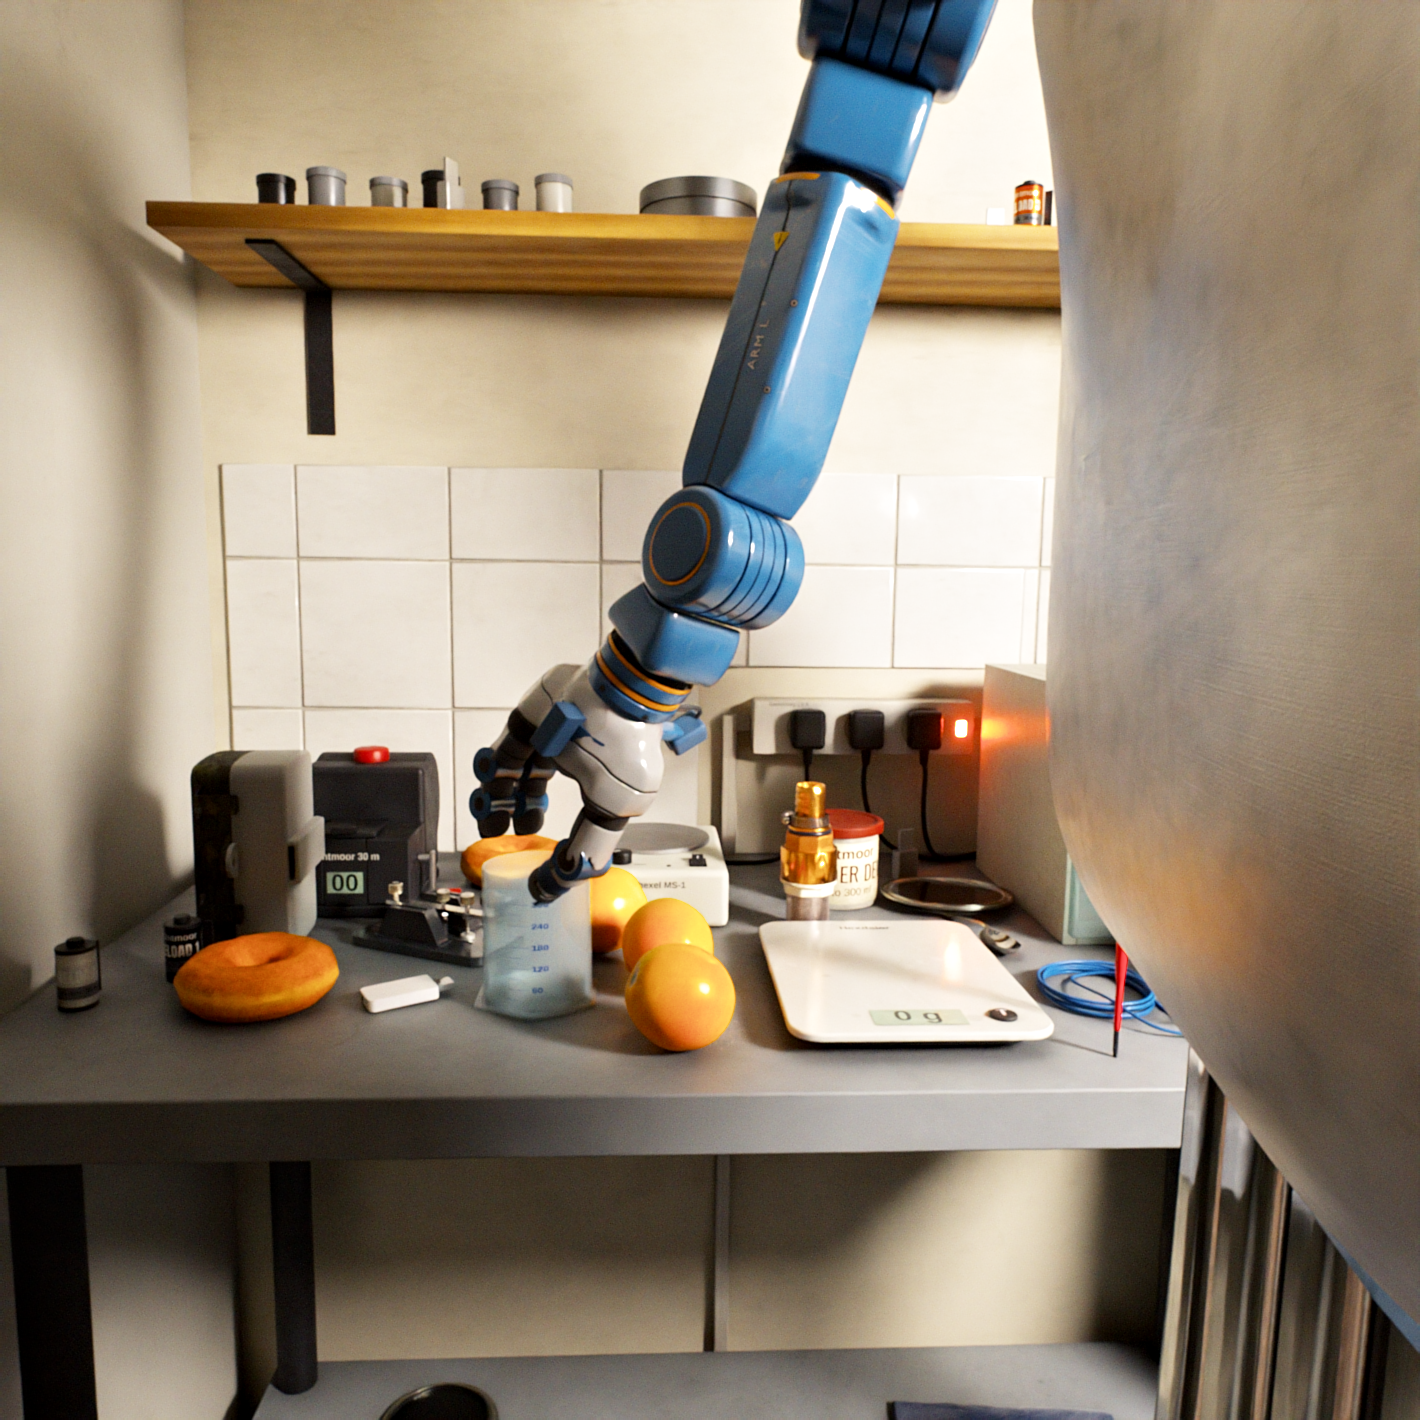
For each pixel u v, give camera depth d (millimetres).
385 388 1104
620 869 867
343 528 1115
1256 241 161
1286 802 149
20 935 787
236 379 1096
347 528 1115
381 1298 1229
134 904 962
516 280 1044
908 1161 1240
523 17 1067
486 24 1066
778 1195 1237
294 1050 686
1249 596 161
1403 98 126
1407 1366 196
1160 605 203
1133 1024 742
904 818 1188
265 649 1126
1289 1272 244
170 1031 712
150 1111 620
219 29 1055
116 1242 933
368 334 1097
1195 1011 196
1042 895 944
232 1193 1196
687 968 670
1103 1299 1274
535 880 686
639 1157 1223
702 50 1079
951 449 1141
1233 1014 173
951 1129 646
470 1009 753
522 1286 1235
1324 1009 143
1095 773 258
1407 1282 143
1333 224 139
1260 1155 264
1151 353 214
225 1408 1180
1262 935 158
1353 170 135
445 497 1116
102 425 900
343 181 973
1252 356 162
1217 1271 291
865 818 1019
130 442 949
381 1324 1233
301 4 1055
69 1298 673
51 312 822
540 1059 678
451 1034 713
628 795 642
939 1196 1247
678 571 591
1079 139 245
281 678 1131
